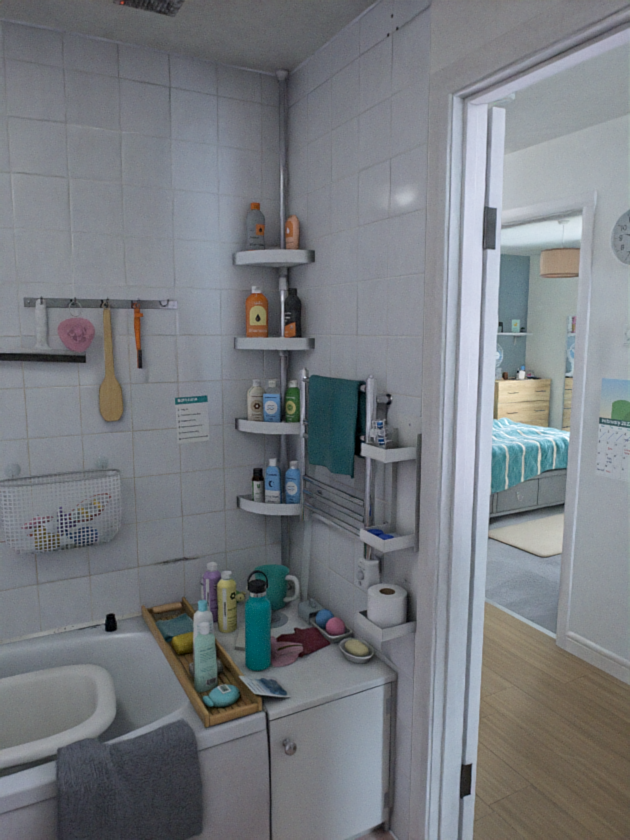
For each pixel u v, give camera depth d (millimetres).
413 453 1535
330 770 1649
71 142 1785
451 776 1627
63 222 1803
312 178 1959
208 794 1464
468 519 1550
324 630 1950
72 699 1752
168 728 1432
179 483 2075
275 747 1555
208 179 1989
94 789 1320
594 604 2702
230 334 2093
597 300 2589
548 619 3147
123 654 1918
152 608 2021
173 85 1899
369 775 1717
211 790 1466
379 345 1691
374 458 1536
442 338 1444
